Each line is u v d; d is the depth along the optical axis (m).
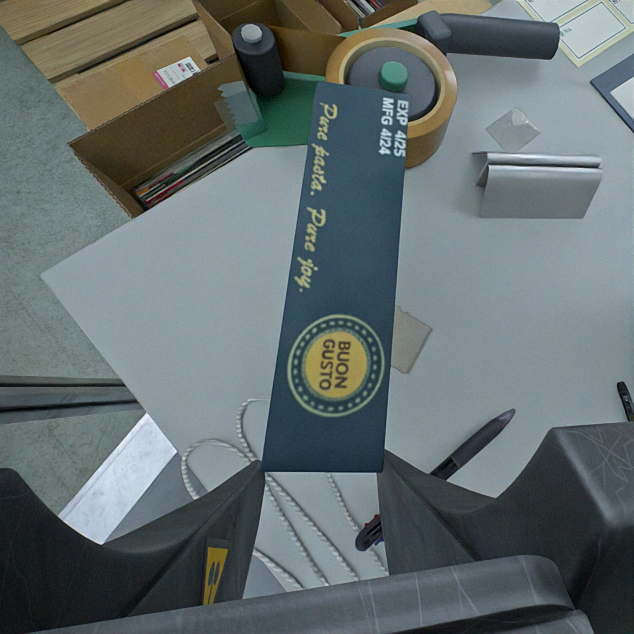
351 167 0.150
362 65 0.324
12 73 1.167
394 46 0.342
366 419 0.129
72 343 1.021
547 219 0.379
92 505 0.824
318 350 0.132
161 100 0.645
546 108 0.412
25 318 1.017
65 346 1.017
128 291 0.300
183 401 0.288
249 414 0.293
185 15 1.195
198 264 0.314
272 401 0.125
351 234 0.144
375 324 0.137
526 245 0.368
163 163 0.739
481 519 0.059
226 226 0.325
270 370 0.303
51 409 0.533
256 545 0.274
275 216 0.334
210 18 0.908
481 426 0.320
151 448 0.867
